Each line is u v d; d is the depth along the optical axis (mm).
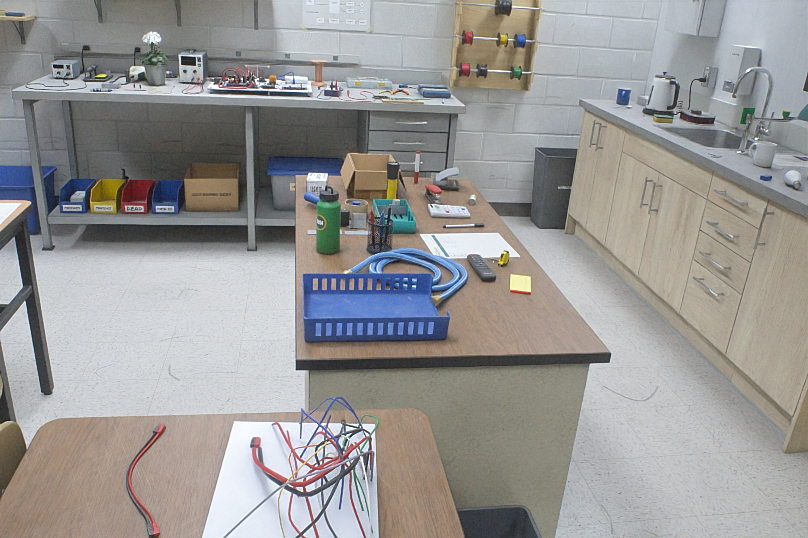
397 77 4427
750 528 2168
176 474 1165
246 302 3415
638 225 3665
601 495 2275
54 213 3831
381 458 1242
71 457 1184
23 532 1020
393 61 4407
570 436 1750
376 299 1816
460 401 1654
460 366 1591
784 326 2552
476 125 4658
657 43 4568
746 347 2772
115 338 3006
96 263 3726
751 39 3608
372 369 1581
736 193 2838
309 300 1785
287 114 4440
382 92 4073
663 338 3350
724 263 2920
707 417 2739
